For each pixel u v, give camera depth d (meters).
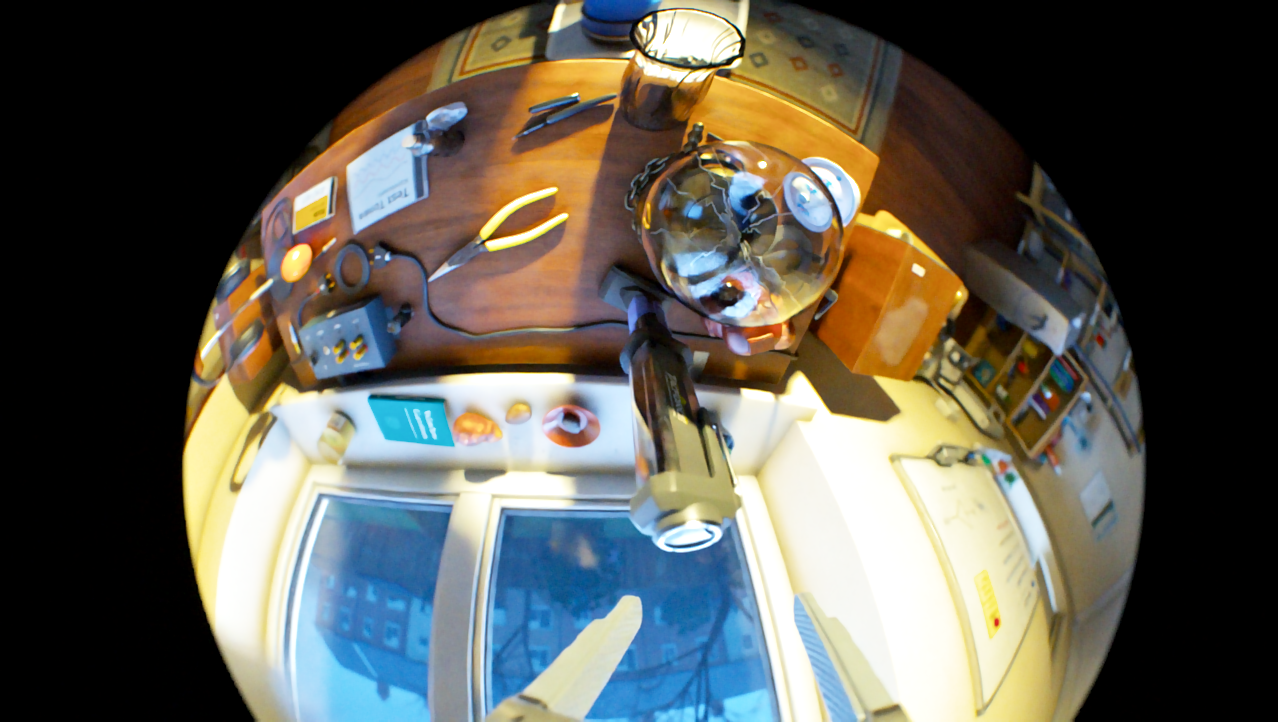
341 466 0.412
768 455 0.589
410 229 0.192
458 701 0.259
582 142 0.177
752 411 0.480
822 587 0.411
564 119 0.145
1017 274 0.451
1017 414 0.946
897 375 0.445
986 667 0.210
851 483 0.433
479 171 0.171
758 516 0.577
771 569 0.505
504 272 0.291
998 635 0.251
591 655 0.117
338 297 0.204
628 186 0.233
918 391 0.908
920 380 1.046
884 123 0.332
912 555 0.361
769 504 0.591
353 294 0.217
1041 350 0.663
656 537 0.144
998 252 0.545
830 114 0.395
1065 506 0.583
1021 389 0.976
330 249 0.135
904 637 0.268
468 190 0.186
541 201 0.229
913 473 0.485
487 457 0.485
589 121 0.154
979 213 0.486
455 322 0.327
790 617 0.449
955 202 0.521
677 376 0.213
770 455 0.590
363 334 0.245
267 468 0.207
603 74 0.099
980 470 0.642
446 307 0.304
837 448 0.485
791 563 0.501
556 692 0.088
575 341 0.399
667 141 0.188
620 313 0.374
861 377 0.760
